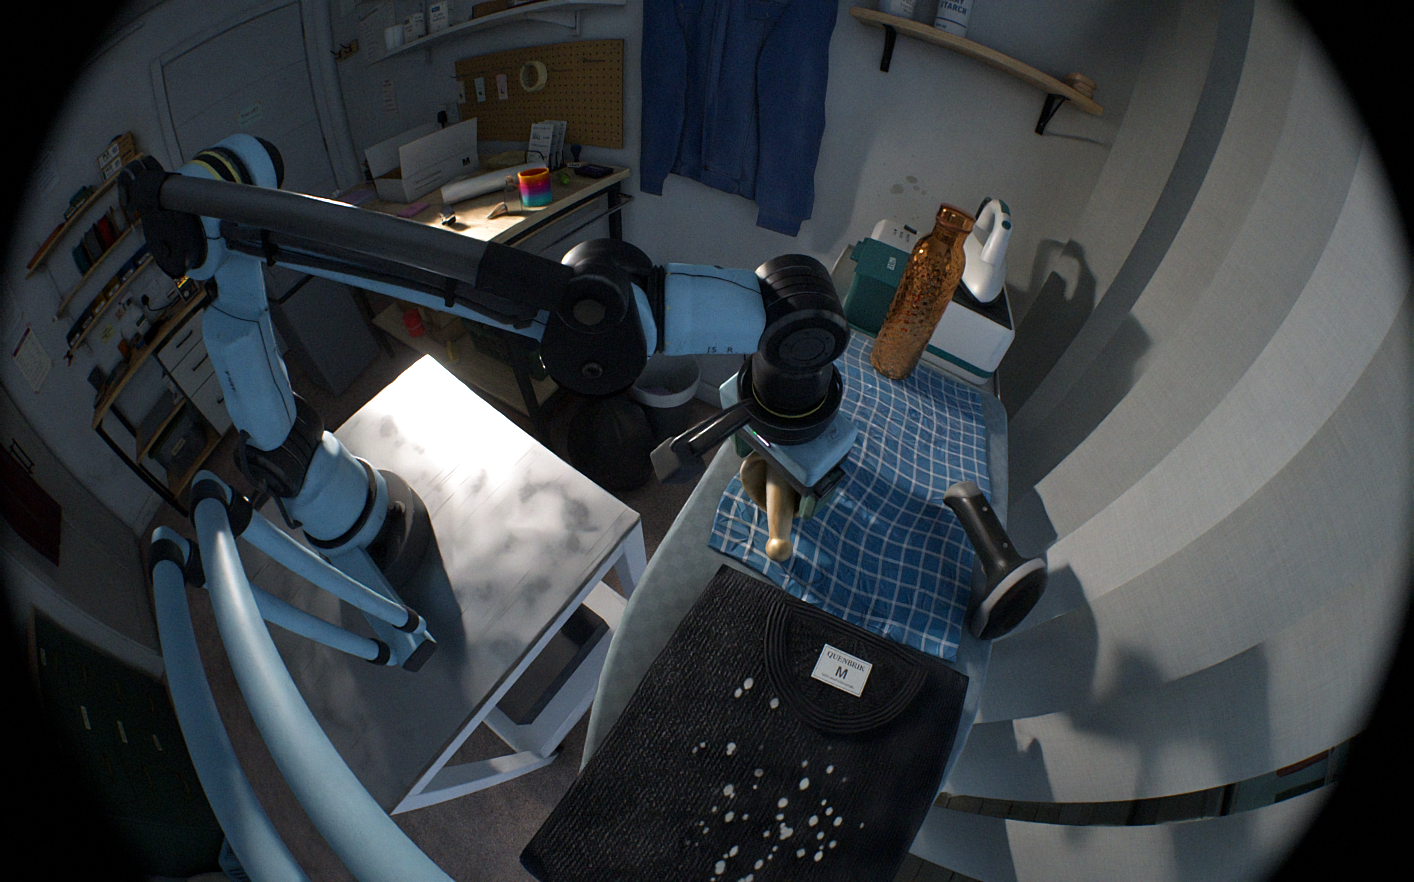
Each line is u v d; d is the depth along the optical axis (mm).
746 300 190
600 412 1178
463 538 438
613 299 134
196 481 91
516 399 1298
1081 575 358
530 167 950
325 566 183
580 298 130
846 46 624
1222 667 95
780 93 717
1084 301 526
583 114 991
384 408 543
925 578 397
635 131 999
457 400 565
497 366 1385
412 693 315
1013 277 809
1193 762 84
